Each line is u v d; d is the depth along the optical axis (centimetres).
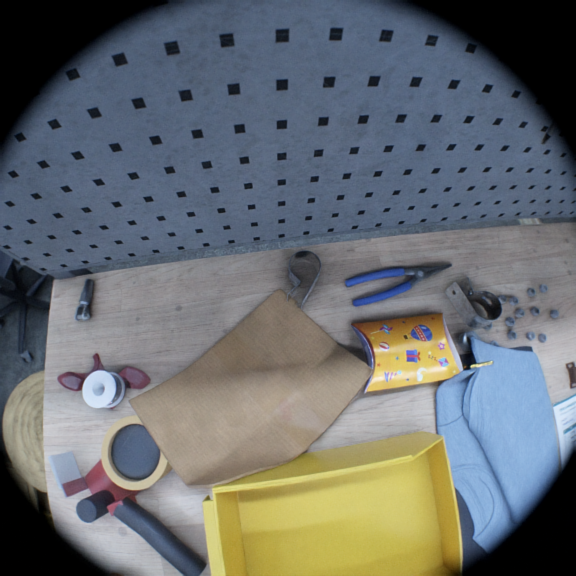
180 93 20.0
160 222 35.0
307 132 25.5
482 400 40.3
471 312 43.4
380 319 46.6
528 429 39.8
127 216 32.8
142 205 31.5
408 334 42.0
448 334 42.1
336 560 34.7
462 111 24.4
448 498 33.7
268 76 19.9
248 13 15.3
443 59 19.2
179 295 47.5
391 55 19.0
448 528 33.5
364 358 44.5
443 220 44.2
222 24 15.8
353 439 40.7
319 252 50.4
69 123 20.1
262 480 28.0
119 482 33.7
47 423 40.4
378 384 40.2
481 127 26.3
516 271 49.8
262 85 20.5
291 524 36.3
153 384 42.9
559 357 44.6
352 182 33.1
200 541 36.0
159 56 17.0
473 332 44.4
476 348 42.1
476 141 28.2
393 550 35.1
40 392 64.2
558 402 42.0
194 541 35.9
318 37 17.4
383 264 49.8
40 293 142.0
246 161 27.9
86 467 38.6
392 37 17.6
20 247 33.9
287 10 15.4
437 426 40.9
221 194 32.0
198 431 38.0
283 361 43.7
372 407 42.2
